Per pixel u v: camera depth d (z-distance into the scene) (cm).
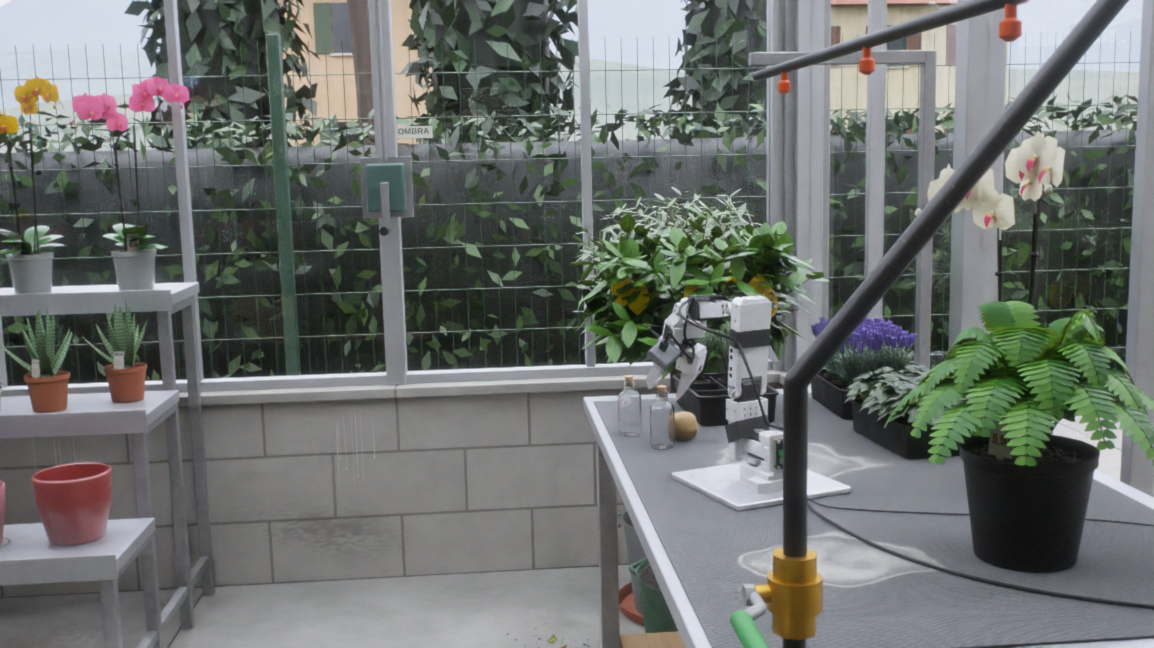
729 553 134.6
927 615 115.2
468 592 339.1
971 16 123.8
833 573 127.4
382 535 351.0
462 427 348.5
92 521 261.0
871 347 199.3
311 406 343.4
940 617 114.7
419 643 303.7
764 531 142.3
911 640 109.4
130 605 334.9
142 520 278.0
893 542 137.2
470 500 352.0
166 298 301.8
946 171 161.9
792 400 92.4
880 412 176.6
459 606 328.5
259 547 348.0
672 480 165.8
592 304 272.8
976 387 122.4
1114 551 132.4
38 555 254.1
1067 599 118.5
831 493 156.3
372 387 345.1
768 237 252.1
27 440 337.1
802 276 267.1
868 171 286.8
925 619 114.2
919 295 225.9
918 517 146.4
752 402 161.7
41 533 269.7
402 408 346.0
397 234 341.4
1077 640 108.6
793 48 341.3
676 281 243.2
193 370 331.2
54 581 249.6
